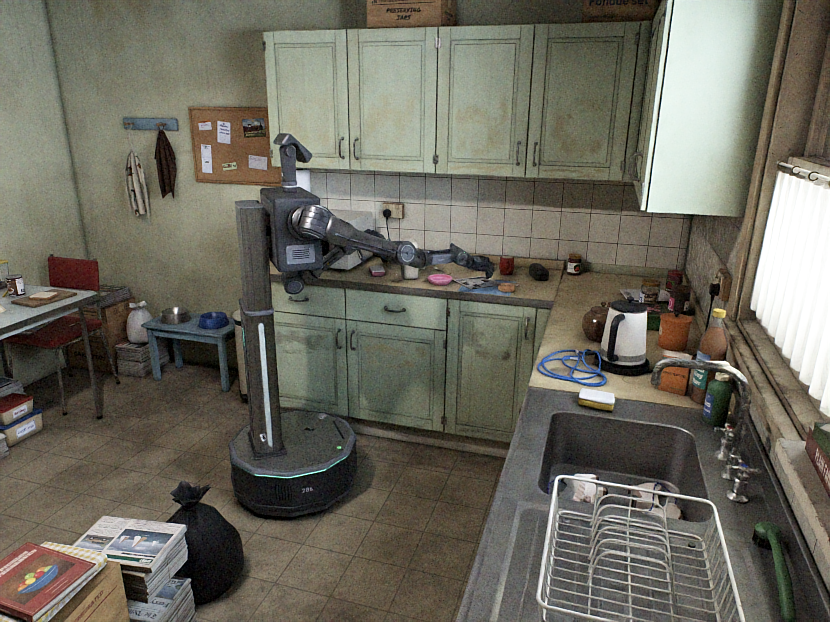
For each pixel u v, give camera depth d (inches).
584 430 70.34
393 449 128.38
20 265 150.41
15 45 143.29
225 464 122.41
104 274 170.05
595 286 119.53
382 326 122.39
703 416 68.22
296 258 95.41
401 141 121.07
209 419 139.81
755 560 47.42
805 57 65.24
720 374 66.28
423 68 115.72
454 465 122.88
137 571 70.74
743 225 74.90
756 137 72.92
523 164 115.45
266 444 105.90
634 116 107.44
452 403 123.01
